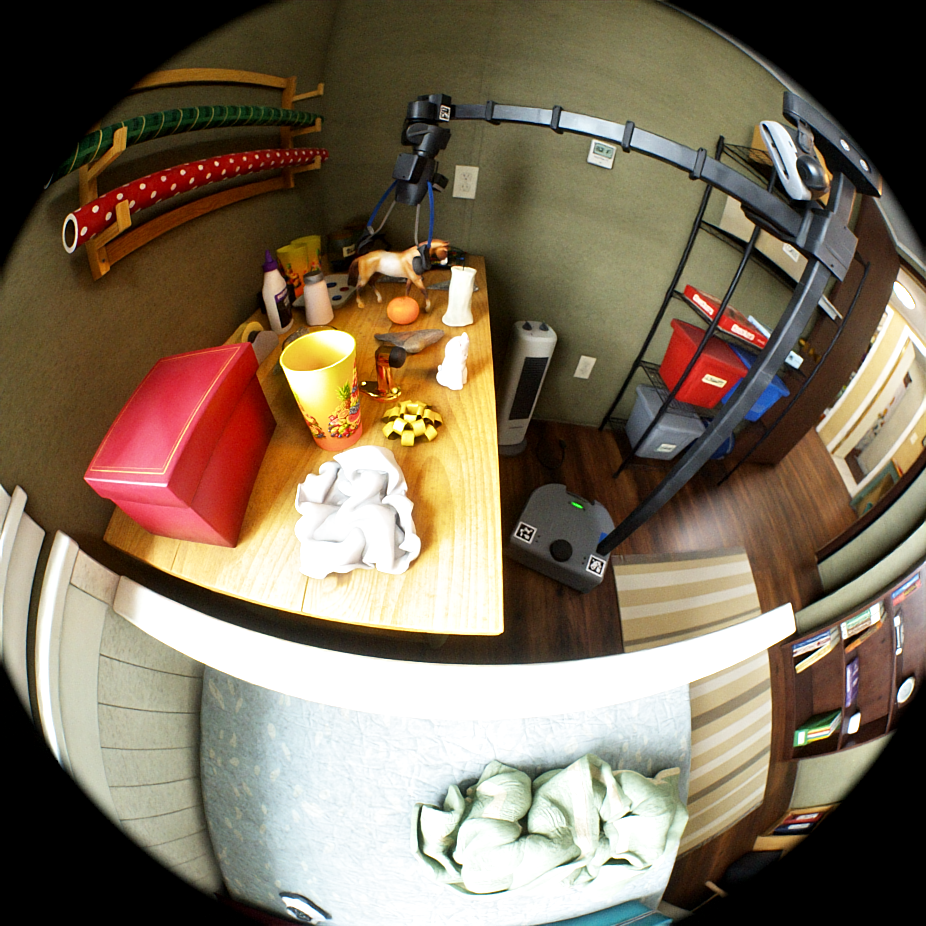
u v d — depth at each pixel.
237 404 0.278
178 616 0.210
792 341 0.295
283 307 0.488
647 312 1.035
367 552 0.279
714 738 0.622
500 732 0.361
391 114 0.503
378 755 0.318
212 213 0.329
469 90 0.442
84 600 0.138
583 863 0.122
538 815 0.211
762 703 0.666
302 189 0.597
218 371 0.248
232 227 0.407
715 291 0.890
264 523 0.296
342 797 0.256
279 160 0.348
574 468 1.383
